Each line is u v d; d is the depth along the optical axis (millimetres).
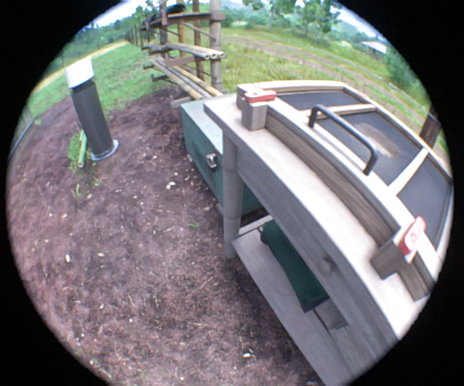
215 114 429
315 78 3269
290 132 326
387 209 197
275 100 360
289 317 653
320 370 480
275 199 425
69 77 918
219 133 1001
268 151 341
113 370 573
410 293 166
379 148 375
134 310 832
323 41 8534
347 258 217
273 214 459
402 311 153
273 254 791
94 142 1441
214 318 840
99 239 1083
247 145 356
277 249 740
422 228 154
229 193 643
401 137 371
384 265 183
